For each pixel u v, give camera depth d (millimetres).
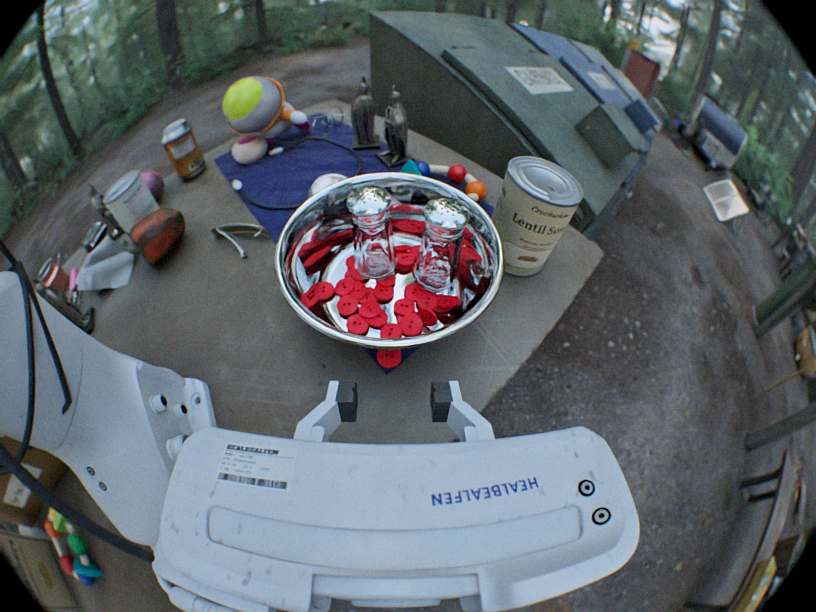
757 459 755
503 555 70
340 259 338
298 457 102
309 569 64
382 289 309
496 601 53
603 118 463
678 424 1055
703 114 3054
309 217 281
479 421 130
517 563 64
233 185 408
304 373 267
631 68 1387
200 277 324
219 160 480
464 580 59
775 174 2961
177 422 198
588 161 511
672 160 3103
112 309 292
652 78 1294
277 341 283
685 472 895
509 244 303
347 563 69
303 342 284
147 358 260
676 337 1351
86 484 97
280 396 253
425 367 274
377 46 547
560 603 649
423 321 291
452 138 604
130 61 5556
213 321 291
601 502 78
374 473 99
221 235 363
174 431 186
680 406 1111
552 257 355
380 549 75
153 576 125
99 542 119
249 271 329
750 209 3176
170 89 4836
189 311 297
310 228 287
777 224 3730
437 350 284
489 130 517
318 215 291
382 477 98
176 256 343
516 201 261
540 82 551
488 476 97
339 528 80
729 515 620
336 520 81
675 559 614
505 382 268
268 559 64
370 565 69
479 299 228
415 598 51
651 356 1286
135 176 293
